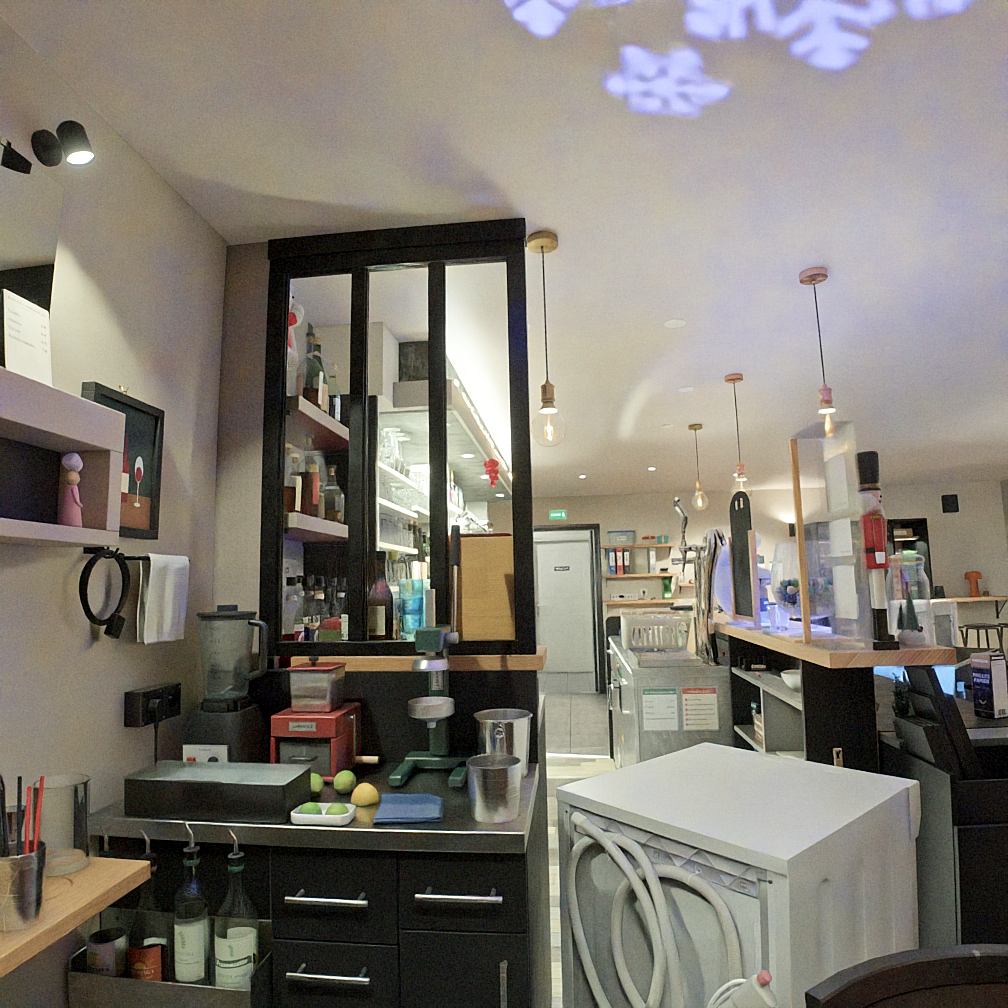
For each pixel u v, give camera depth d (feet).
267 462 6.351
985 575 25.606
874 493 5.766
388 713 5.893
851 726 6.246
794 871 3.740
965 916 4.838
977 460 20.995
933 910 5.236
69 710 4.339
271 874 4.277
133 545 5.117
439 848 4.115
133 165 5.178
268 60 4.346
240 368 6.520
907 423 15.600
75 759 4.362
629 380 11.895
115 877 3.407
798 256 7.318
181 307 5.874
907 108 4.882
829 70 4.514
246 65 4.379
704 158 5.558
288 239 6.604
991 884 4.848
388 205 6.192
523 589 5.959
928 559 24.070
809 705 6.311
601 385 12.168
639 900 4.293
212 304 6.417
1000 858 4.865
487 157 5.512
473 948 4.094
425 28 4.139
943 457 20.331
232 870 4.139
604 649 26.772
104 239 4.835
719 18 4.080
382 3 3.930
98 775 4.576
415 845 4.131
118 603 4.771
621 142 5.342
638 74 4.582
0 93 3.824
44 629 4.160
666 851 4.381
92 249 4.703
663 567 26.332
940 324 9.332
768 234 6.837
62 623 4.323
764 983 3.592
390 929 4.159
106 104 4.652
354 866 4.231
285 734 5.227
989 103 4.782
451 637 5.468
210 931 4.313
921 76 4.537
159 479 5.307
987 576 25.593
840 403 13.692
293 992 4.166
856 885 4.233
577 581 33.569
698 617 10.175
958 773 5.312
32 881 2.868
